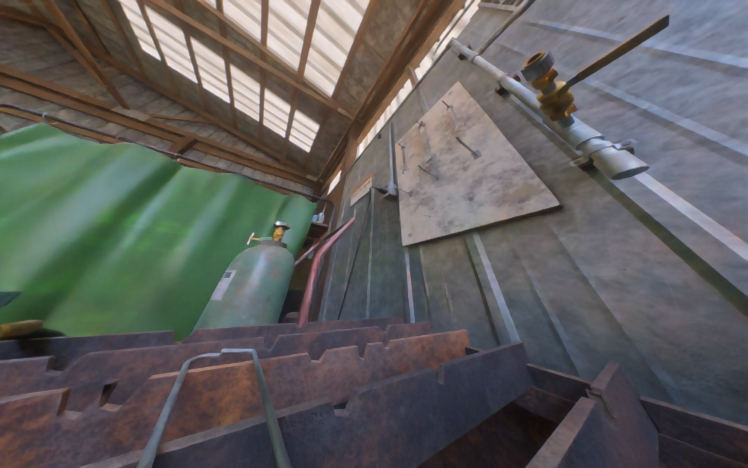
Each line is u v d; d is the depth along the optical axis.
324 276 1.169
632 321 0.193
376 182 0.993
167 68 3.169
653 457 0.103
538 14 0.458
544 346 0.241
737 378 0.145
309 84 2.656
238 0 2.167
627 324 0.195
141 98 3.320
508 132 0.406
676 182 0.202
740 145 0.179
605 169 0.223
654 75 0.246
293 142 3.928
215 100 3.519
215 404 0.111
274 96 3.115
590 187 0.260
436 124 0.636
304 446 0.077
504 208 0.329
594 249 0.235
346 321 0.315
